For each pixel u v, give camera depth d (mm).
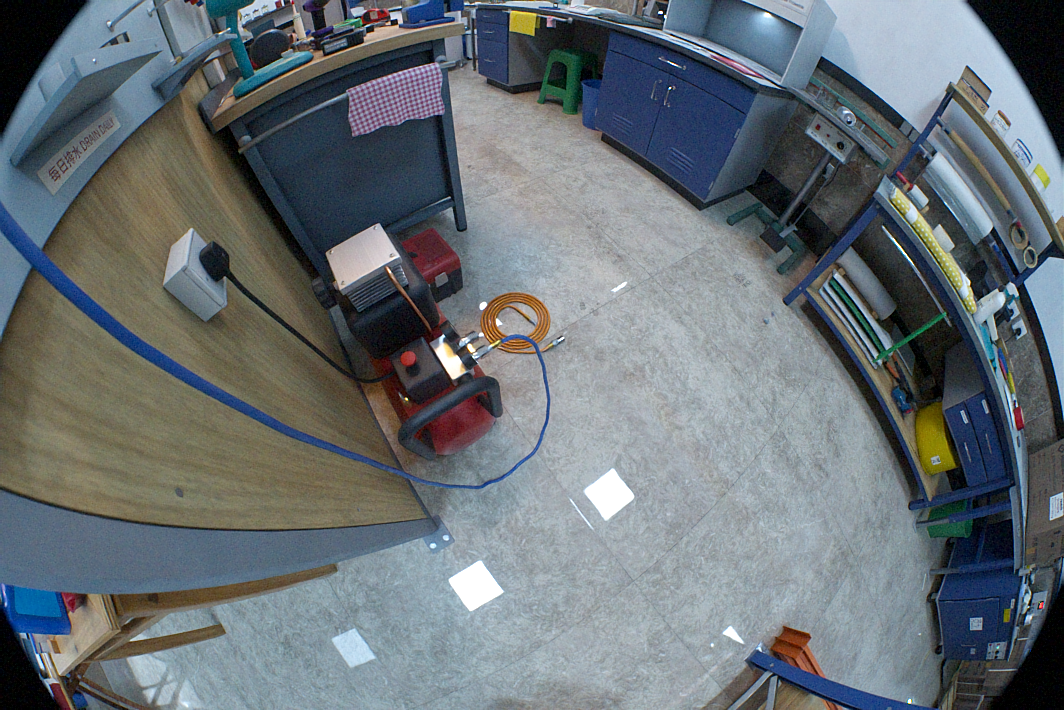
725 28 907
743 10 731
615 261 1275
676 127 1191
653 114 1239
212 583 139
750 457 964
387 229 1089
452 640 724
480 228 1327
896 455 943
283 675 582
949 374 650
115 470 88
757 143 1115
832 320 1044
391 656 683
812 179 1032
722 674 649
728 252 1355
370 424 868
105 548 54
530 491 917
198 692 407
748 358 1120
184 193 272
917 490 852
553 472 942
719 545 846
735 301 1231
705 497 912
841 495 888
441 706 620
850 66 543
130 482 98
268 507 253
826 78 708
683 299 1215
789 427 1008
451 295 1179
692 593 786
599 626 754
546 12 1133
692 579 805
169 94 163
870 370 943
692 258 1315
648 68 1056
